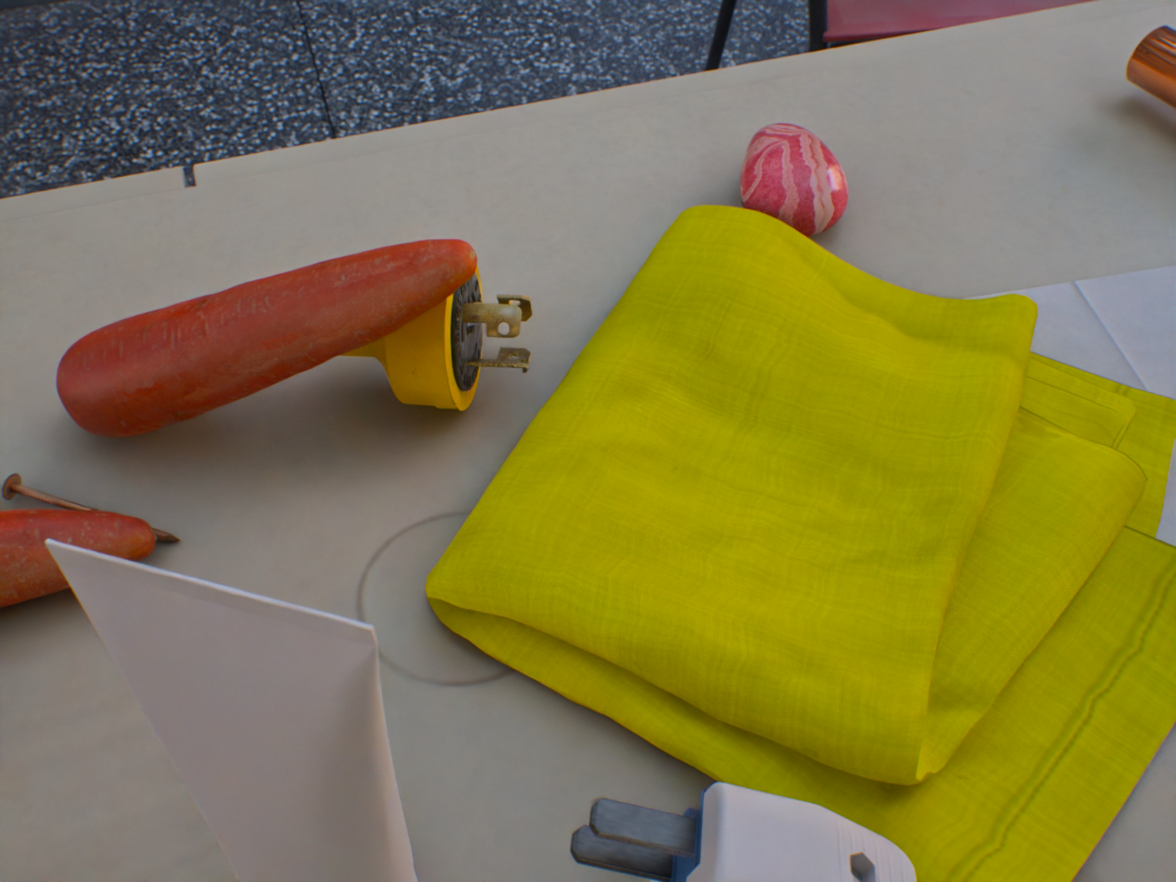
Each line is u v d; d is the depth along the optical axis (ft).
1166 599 1.277
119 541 1.292
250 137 6.588
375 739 0.782
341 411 1.485
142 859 1.138
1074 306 1.577
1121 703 1.212
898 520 1.295
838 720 1.100
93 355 1.373
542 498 1.279
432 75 6.928
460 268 1.265
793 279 1.524
